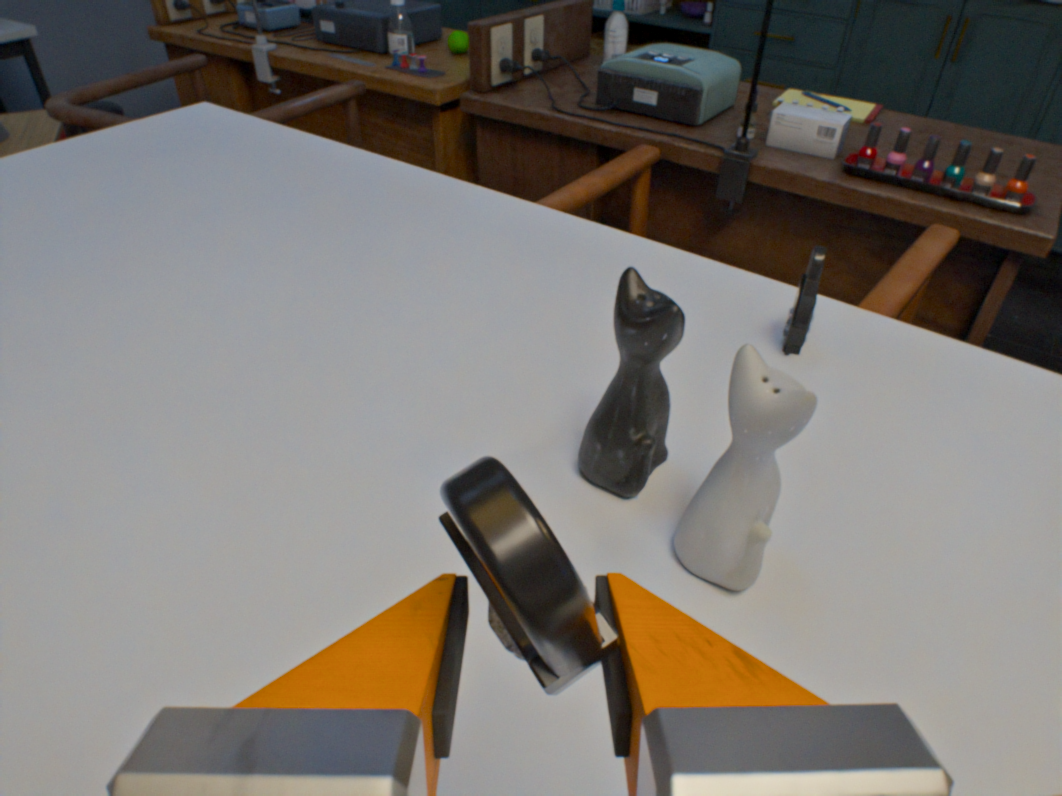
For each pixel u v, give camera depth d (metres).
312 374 0.440
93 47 2.699
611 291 0.528
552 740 0.264
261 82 1.952
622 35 1.650
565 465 0.381
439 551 0.334
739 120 1.380
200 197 0.650
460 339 0.474
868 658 0.294
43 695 0.272
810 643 0.299
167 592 0.311
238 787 0.063
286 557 0.329
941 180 1.115
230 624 0.300
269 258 0.558
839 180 1.144
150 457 0.379
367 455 0.384
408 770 0.066
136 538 0.335
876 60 2.499
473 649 0.294
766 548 0.339
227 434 0.395
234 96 1.971
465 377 0.441
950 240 0.992
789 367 0.457
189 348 0.459
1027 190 1.139
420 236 0.594
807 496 0.367
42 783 0.246
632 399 0.339
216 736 0.068
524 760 0.258
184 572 0.320
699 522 0.308
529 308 0.507
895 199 1.101
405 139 1.751
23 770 0.249
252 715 0.071
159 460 0.377
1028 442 0.404
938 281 1.204
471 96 1.470
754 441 0.277
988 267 1.146
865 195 1.124
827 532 0.348
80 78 2.704
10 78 2.508
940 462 0.389
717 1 2.703
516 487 0.069
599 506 0.358
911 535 0.347
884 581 0.325
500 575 0.065
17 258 0.553
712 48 2.807
